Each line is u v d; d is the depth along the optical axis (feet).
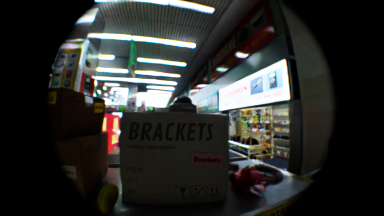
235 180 1.525
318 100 5.582
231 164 1.985
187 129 1.228
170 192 1.148
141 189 1.121
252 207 1.072
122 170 1.121
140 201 1.104
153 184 1.139
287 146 14.489
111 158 2.444
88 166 1.125
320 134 5.365
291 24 6.829
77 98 1.157
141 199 1.108
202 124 1.252
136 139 1.163
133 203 1.096
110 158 2.438
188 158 1.202
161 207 1.092
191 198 1.163
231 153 3.164
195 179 1.189
